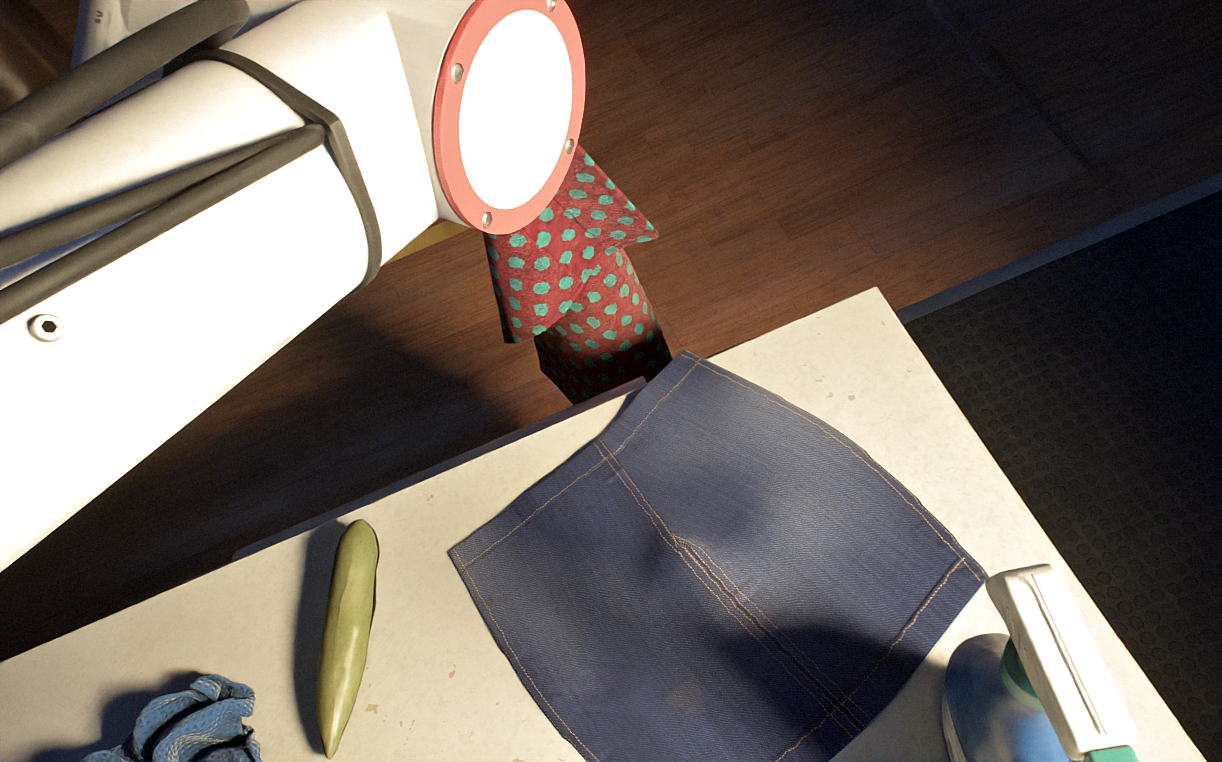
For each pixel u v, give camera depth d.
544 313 0.951
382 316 2.147
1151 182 1.865
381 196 0.296
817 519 0.746
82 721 0.811
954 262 1.877
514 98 0.325
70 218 0.227
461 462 0.936
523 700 0.732
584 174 0.845
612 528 0.779
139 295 0.243
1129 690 0.647
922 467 0.751
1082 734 0.396
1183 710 1.425
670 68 2.323
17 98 2.432
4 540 0.232
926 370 0.791
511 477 0.831
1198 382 1.653
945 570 0.706
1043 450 1.652
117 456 0.250
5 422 0.223
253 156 0.255
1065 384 1.701
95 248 0.220
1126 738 0.393
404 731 0.742
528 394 1.953
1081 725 0.398
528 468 0.831
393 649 0.777
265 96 0.277
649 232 0.920
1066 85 2.022
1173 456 1.602
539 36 0.326
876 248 1.934
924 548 0.717
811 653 0.698
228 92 0.274
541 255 0.908
